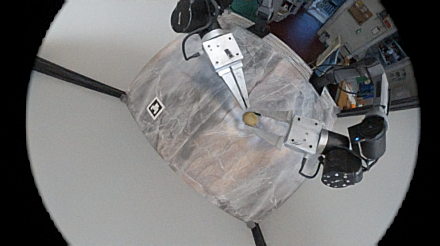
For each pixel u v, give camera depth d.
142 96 0.433
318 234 0.114
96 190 0.079
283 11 1.238
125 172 0.195
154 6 0.203
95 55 0.152
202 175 0.406
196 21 0.114
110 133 0.228
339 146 0.101
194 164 0.410
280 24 1.401
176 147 0.415
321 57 0.829
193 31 0.130
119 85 0.373
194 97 0.430
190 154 0.413
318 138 0.137
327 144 0.120
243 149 0.414
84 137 0.116
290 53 0.445
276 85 0.433
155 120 0.423
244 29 0.455
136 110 0.428
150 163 0.322
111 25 0.128
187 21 0.106
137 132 0.384
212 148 0.415
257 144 0.415
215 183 0.403
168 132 0.419
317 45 1.377
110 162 0.167
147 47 0.367
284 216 0.311
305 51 1.349
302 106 0.426
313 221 0.178
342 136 0.105
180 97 0.430
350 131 0.089
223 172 0.407
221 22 0.466
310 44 1.371
